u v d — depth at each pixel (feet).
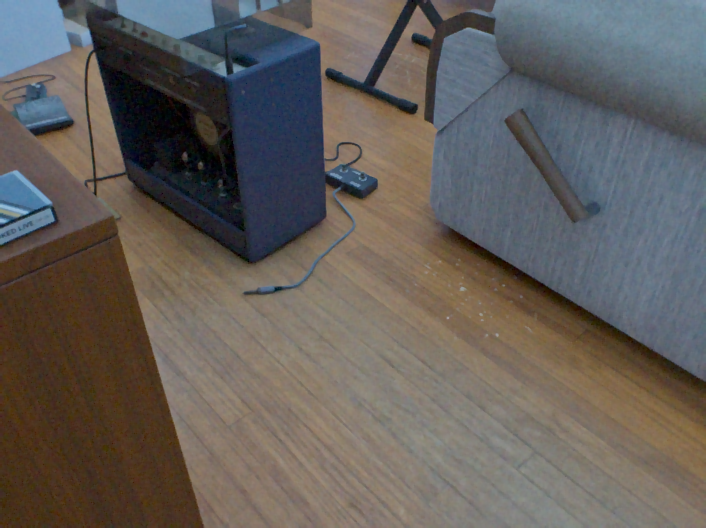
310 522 3.266
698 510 3.307
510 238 4.448
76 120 6.524
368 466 3.508
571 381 3.949
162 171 5.333
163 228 5.144
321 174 4.861
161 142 5.288
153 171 5.369
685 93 3.023
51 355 1.843
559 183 3.710
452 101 4.302
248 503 3.346
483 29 3.879
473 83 4.099
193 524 2.735
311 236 5.058
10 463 1.932
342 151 6.040
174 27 4.491
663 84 3.088
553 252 4.199
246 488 3.411
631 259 3.764
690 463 3.514
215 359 4.096
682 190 3.344
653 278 3.703
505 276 4.689
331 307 4.451
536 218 4.187
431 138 6.219
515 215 4.316
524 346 4.169
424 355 4.114
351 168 5.628
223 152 4.985
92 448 2.127
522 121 3.721
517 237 4.393
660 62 3.072
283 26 8.472
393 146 6.106
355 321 4.347
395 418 3.747
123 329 1.972
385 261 4.823
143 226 5.165
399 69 7.431
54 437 1.997
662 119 3.199
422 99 6.849
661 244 3.572
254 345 4.185
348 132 6.315
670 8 3.064
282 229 4.804
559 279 4.260
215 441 3.633
